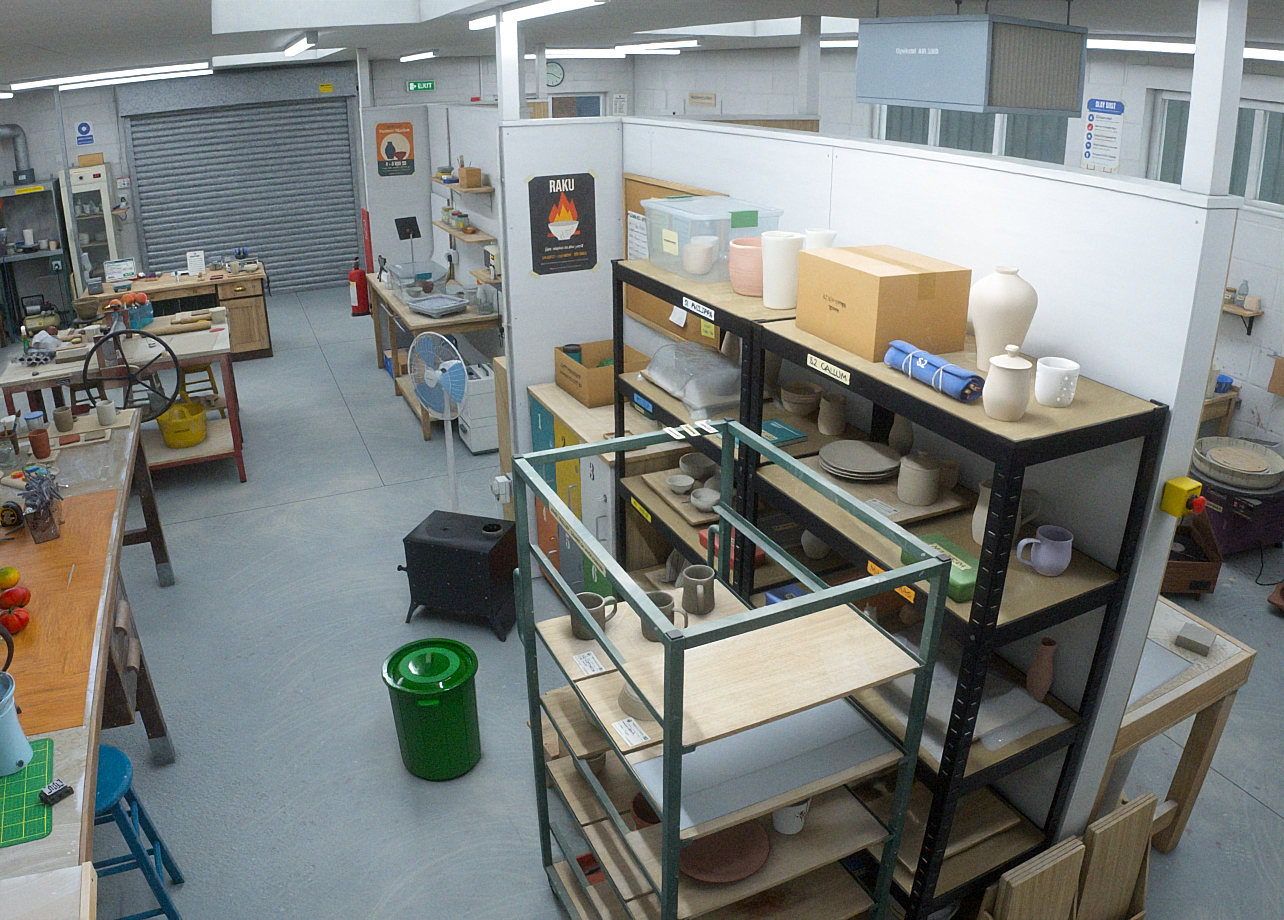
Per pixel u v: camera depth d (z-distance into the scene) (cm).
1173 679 231.8
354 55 821.2
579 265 399.5
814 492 228.0
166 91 881.9
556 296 400.2
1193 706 231.4
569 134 377.0
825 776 177.2
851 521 213.2
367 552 469.2
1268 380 463.0
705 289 262.1
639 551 350.7
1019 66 249.5
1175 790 262.4
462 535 394.4
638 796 219.1
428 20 414.7
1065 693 209.4
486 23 370.3
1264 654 366.9
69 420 377.3
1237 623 391.4
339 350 814.1
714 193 320.9
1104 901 227.7
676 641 143.6
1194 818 281.6
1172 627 255.2
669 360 382.3
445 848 284.5
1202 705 234.3
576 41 715.8
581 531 177.5
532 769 320.8
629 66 1121.7
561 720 229.6
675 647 143.9
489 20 366.0
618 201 396.7
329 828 290.5
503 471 452.2
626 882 207.8
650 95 1098.0
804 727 191.5
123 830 221.7
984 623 167.8
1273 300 451.9
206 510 513.2
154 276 762.0
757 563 270.7
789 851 187.5
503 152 369.1
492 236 590.2
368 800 303.9
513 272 388.2
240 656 381.1
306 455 589.1
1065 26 249.7
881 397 186.1
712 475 325.8
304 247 1030.9
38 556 275.1
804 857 185.8
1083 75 258.9
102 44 369.5
